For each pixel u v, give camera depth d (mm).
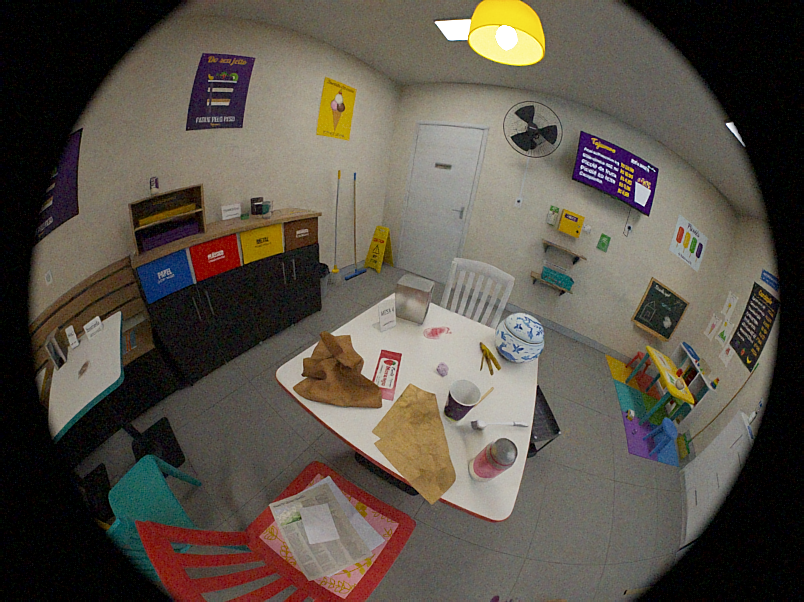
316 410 472
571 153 1527
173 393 916
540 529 619
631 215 1400
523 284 2412
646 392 1441
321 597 198
